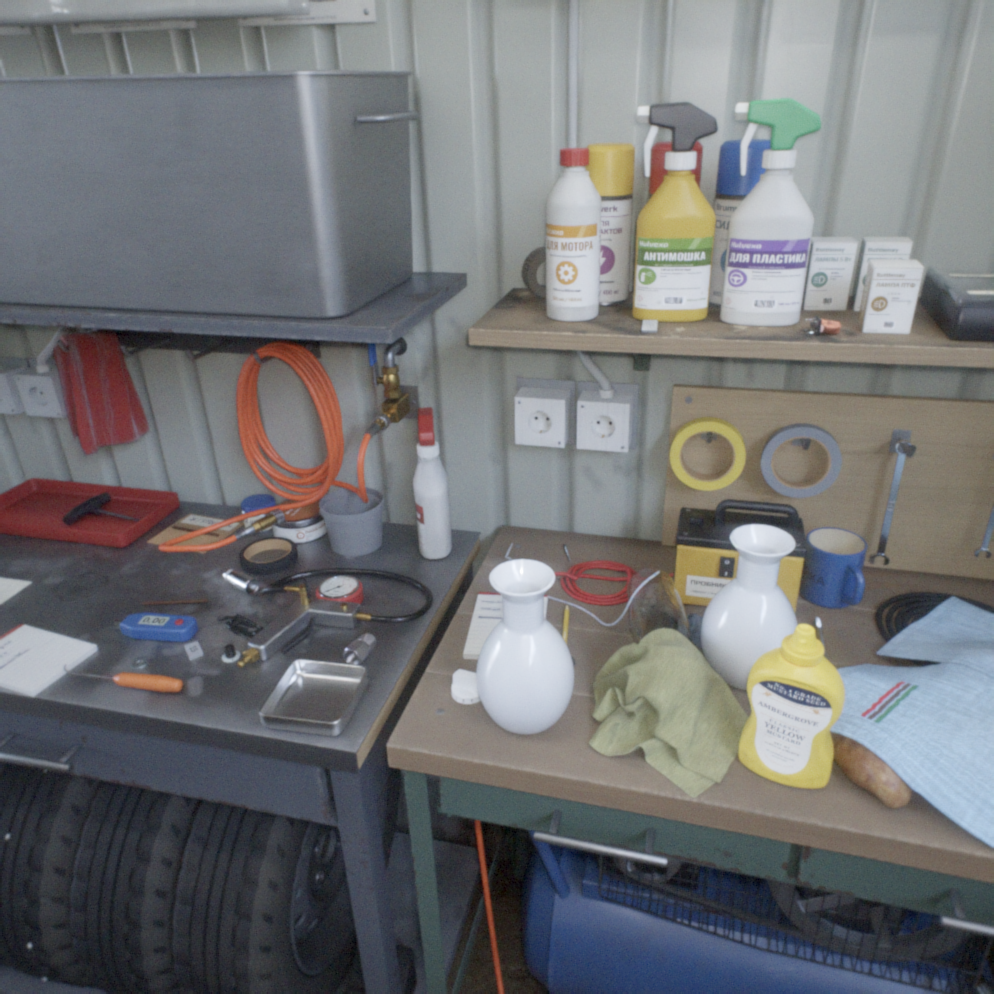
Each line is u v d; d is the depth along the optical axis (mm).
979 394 1129
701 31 1015
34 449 1623
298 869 1291
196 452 1522
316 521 1412
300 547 1404
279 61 1162
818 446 1193
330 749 976
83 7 1098
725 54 1019
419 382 1336
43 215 1017
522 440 1277
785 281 947
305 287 973
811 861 886
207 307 1022
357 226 991
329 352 1353
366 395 1384
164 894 1264
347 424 1408
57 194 997
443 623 1342
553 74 1079
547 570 910
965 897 852
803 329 961
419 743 947
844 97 1017
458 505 1425
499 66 1091
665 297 993
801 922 1150
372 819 1095
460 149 1151
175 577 1329
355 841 1090
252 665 1118
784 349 925
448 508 1338
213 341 1392
